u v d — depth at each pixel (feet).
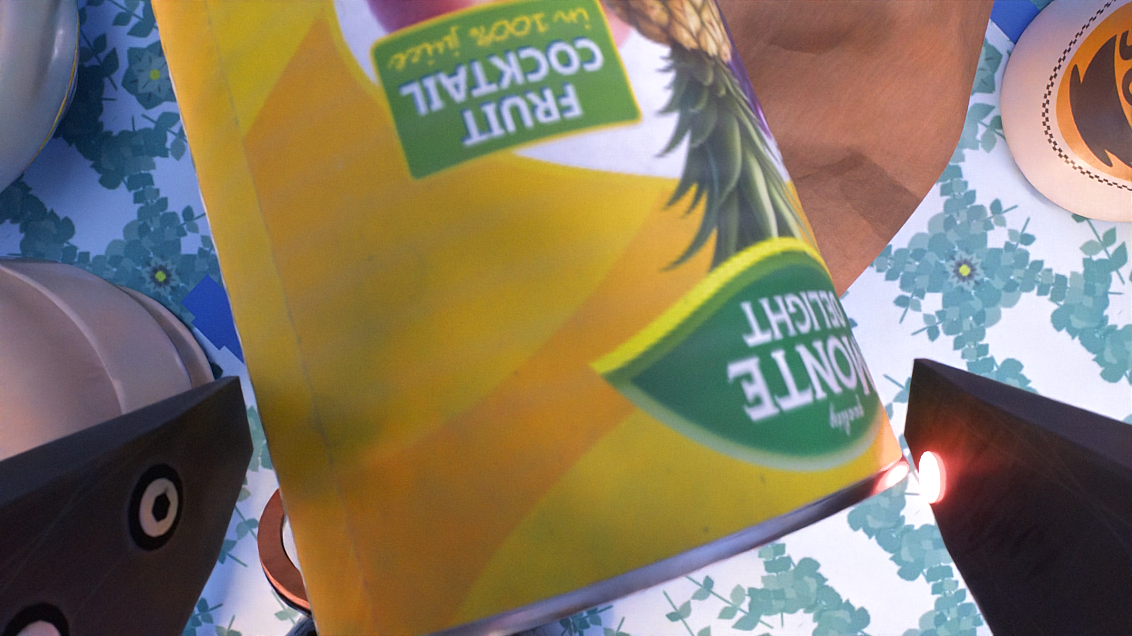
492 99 0.270
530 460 0.250
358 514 0.272
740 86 0.325
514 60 0.274
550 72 0.275
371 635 0.272
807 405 0.274
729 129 0.303
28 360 0.668
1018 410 0.257
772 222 0.299
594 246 0.263
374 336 0.268
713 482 0.251
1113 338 1.032
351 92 0.277
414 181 0.268
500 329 0.257
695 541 0.246
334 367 0.276
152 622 0.267
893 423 1.043
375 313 0.269
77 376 0.700
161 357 0.844
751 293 0.278
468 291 0.260
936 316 1.034
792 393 0.272
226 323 1.049
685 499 0.248
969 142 1.021
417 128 0.270
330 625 0.293
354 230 0.273
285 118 0.287
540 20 0.279
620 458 0.249
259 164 0.295
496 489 0.251
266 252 0.296
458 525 0.254
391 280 0.267
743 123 0.312
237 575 1.070
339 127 0.278
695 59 0.305
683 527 0.246
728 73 0.320
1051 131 0.921
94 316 0.778
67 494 0.229
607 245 0.263
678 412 0.254
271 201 0.291
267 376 0.306
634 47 0.289
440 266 0.263
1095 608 0.225
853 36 0.923
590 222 0.265
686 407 0.255
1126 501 0.211
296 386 0.290
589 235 0.263
